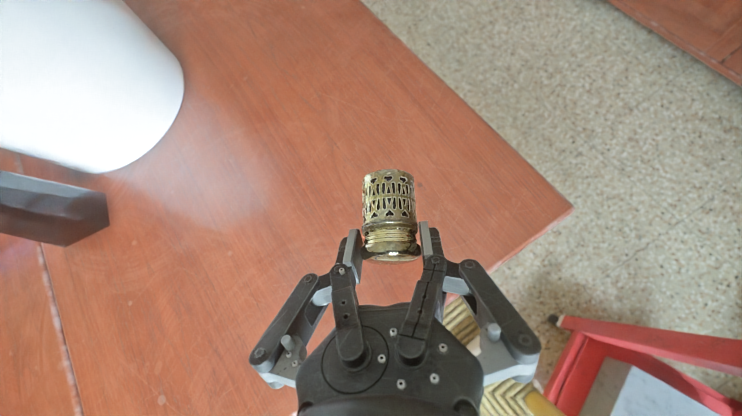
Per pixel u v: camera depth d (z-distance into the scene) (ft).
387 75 1.373
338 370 0.414
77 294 1.355
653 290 3.063
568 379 2.393
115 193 1.476
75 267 1.398
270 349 0.460
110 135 1.328
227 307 1.206
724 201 3.165
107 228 1.426
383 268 1.134
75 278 1.381
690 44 3.357
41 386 1.261
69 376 1.256
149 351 1.216
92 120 1.237
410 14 4.621
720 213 3.142
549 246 3.354
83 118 1.210
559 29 4.077
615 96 3.683
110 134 1.325
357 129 1.324
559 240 3.352
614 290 3.125
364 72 1.401
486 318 0.458
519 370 0.404
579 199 3.432
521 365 0.396
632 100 3.632
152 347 1.218
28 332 1.346
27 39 0.966
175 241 1.337
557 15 4.142
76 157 1.352
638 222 3.258
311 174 1.304
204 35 1.671
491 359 0.407
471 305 0.527
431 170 1.207
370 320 0.472
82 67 1.117
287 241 1.237
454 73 4.191
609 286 3.143
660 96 3.584
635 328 1.898
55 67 1.053
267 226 1.274
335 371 0.414
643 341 1.778
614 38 3.894
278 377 0.452
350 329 0.434
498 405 1.783
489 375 0.392
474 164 1.181
